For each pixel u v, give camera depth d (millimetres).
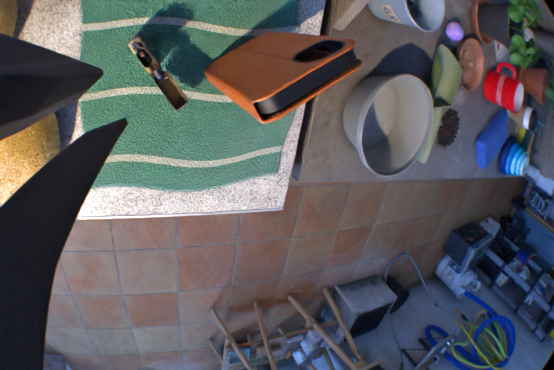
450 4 396
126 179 297
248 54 240
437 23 308
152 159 301
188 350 1903
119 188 302
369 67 399
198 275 1597
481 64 474
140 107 272
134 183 303
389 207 1977
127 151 286
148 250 1402
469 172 654
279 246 1724
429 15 318
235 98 195
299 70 165
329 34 354
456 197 2379
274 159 357
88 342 1526
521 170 649
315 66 161
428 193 2122
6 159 173
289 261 1819
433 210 2276
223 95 300
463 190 2390
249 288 1801
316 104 395
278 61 192
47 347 1411
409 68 427
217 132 317
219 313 1815
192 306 1696
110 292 1423
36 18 180
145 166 300
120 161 287
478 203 2708
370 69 401
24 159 186
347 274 2151
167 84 257
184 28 251
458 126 534
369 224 1968
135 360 1766
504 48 510
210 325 1844
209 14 253
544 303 1951
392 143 455
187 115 295
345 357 1535
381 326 2304
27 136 184
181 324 1742
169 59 261
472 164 645
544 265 2877
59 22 196
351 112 388
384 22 372
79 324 1435
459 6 405
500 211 3274
